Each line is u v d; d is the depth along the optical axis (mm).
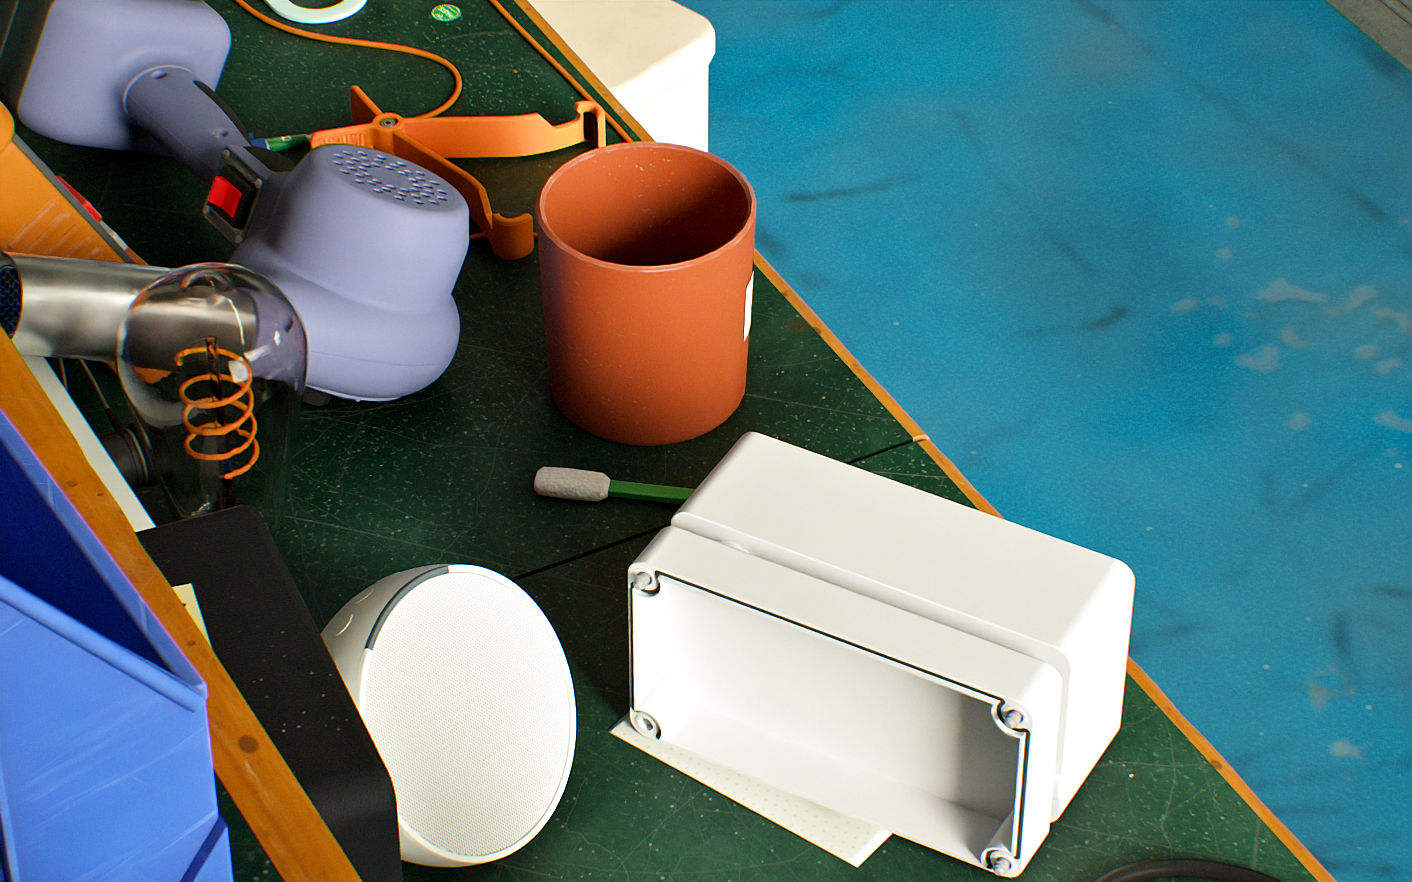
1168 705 1322
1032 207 2715
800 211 2712
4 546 775
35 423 840
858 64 2852
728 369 1420
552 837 1272
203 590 1066
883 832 1273
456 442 1429
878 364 2580
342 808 1007
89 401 1447
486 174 1558
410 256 1390
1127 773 1295
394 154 1553
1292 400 2550
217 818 712
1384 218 2705
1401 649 2365
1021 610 1239
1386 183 2737
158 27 1517
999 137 2781
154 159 1566
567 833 1274
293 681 1037
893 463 1419
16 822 685
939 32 2884
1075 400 2550
